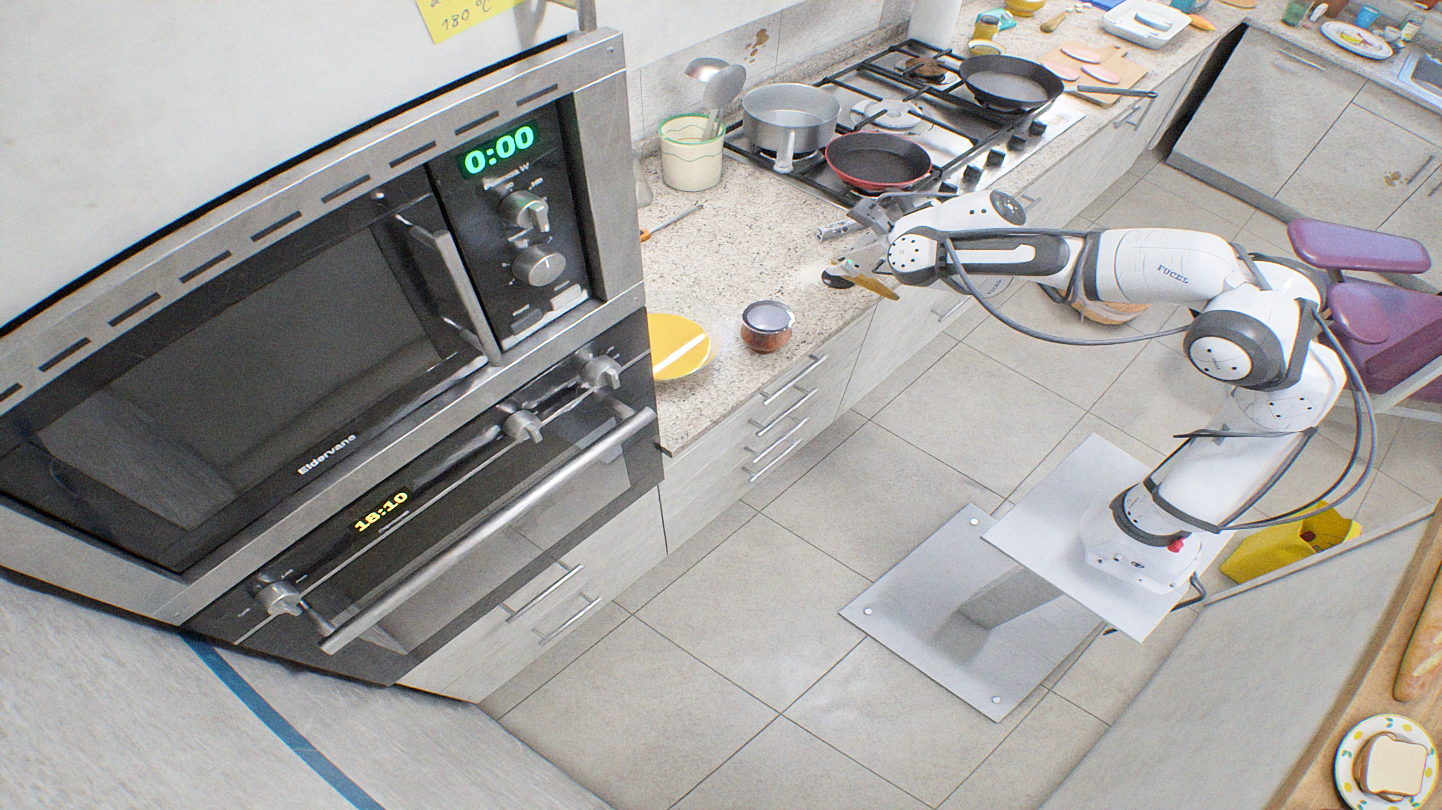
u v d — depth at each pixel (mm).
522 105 528
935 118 1773
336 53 414
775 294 1450
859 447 2271
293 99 417
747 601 2005
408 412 732
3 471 425
